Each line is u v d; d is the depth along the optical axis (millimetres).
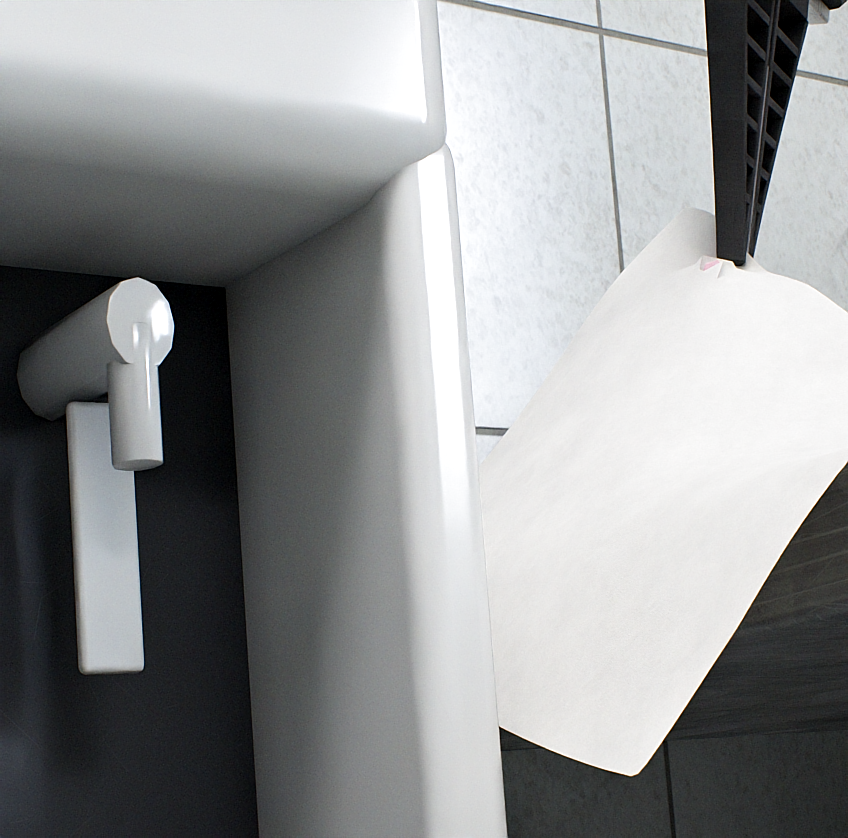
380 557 648
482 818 628
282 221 667
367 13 648
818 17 942
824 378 779
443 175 661
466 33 1153
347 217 669
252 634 708
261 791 700
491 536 802
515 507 808
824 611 646
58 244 664
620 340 851
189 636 697
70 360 647
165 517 699
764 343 803
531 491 809
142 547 692
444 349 649
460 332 655
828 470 638
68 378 652
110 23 591
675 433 767
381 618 647
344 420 667
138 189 624
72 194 622
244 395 717
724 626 627
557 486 793
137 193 627
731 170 862
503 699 714
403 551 639
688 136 1246
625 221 1202
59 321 663
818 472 642
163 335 637
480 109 1149
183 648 695
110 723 674
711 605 641
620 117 1214
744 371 790
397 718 638
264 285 708
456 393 649
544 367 1146
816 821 1214
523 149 1164
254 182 632
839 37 1346
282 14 628
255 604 707
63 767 662
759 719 1063
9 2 572
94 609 639
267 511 702
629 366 830
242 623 711
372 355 655
